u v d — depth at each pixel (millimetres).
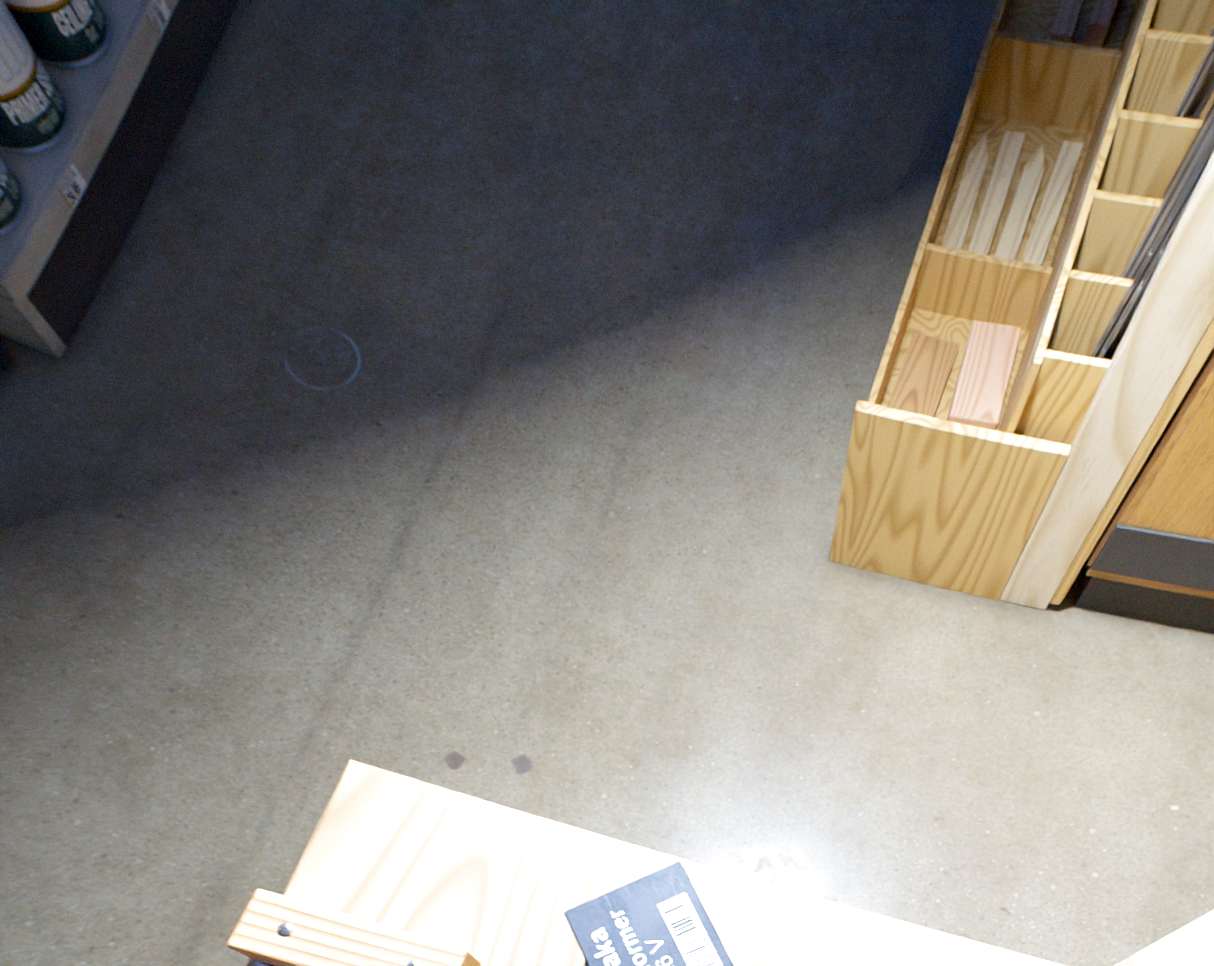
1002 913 1475
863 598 1654
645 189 1909
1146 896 1483
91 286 1797
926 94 1968
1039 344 1287
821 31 2010
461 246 1866
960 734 1573
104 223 1803
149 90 1850
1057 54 1727
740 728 1577
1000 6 1730
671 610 1646
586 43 1999
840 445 1749
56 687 1582
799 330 1821
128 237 1845
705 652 1621
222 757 1550
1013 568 1575
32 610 1622
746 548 1685
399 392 1771
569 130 1944
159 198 1872
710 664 1614
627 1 2027
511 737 1568
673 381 1788
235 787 1534
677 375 1792
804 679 1606
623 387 1784
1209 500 1381
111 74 1777
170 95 1889
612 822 1522
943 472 1441
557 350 1805
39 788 1528
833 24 2014
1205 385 1241
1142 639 1625
